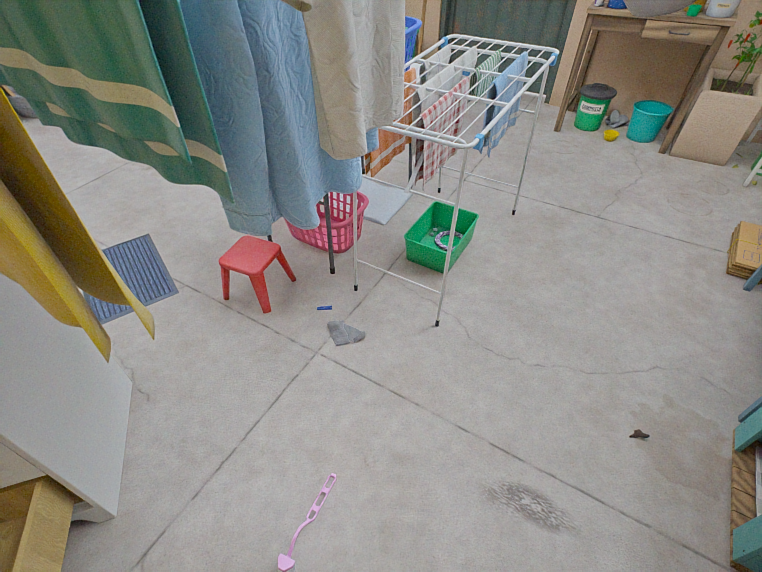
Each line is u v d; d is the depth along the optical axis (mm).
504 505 1482
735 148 3132
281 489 1532
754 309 2077
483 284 2227
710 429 1663
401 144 1962
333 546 1406
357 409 1742
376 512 1473
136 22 634
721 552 1384
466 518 1456
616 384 1803
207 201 2808
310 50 750
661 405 1735
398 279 2265
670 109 3124
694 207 2653
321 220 2634
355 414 1727
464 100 1803
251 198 974
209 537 1433
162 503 1511
